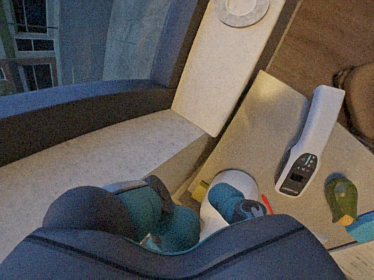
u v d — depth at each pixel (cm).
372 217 11.2
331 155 16.6
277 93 20.0
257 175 28.1
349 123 51.3
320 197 19.5
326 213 19.0
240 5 12.2
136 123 19.0
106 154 12.7
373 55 32.1
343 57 44.5
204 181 38.8
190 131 22.6
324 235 19.6
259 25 12.3
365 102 34.0
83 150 11.7
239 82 17.4
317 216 20.6
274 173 25.4
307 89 68.5
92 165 10.9
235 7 12.7
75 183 8.8
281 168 21.5
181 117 25.7
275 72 78.5
